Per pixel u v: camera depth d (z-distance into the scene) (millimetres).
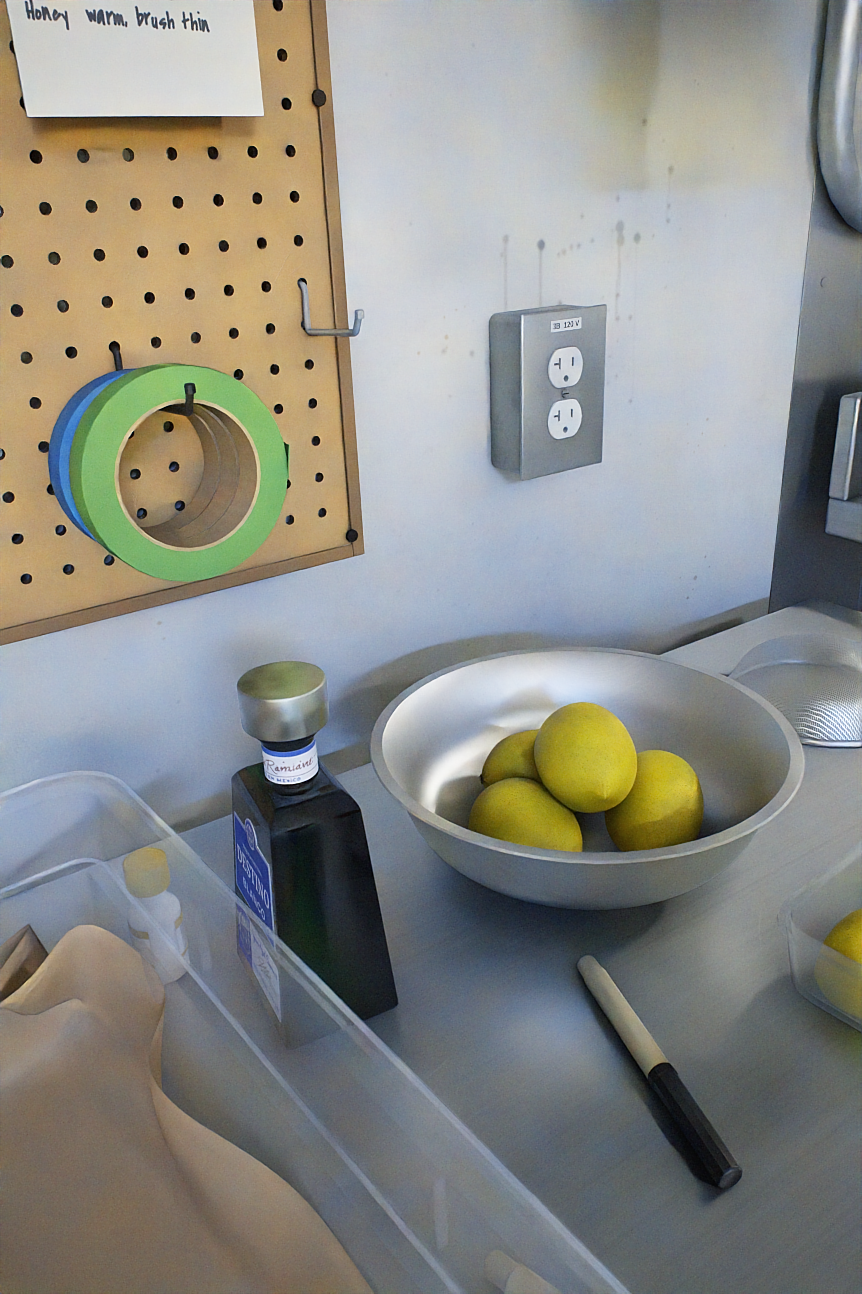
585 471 872
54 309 570
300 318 654
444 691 676
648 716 689
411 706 651
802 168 900
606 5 735
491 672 696
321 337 667
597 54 744
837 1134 434
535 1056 480
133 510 633
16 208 543
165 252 594
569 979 525
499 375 771
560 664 704
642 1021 497
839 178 892
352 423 697
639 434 894
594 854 489
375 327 714
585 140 762
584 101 751
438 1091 464
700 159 831
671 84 790
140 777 726
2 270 549
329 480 705
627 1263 386
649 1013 501
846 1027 488
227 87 540
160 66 518
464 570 832
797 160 894
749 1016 497
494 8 687
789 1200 407
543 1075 469
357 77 649
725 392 939
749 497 1008
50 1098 453
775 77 848
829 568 1123
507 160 730
